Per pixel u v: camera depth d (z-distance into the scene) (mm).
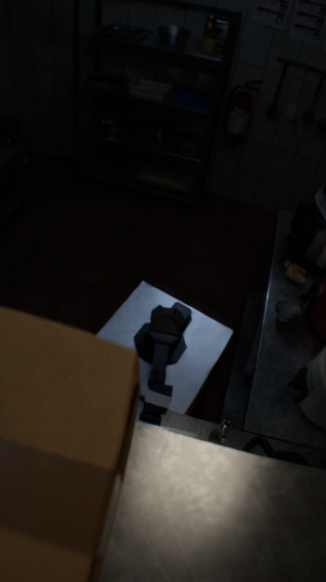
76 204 3048
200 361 1573
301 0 1918
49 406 211
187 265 2775
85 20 2381
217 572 303
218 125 2804
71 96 2919
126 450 242
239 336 2221
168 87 2430
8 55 2720
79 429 205
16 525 167
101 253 2757
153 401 997
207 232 3006
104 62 2623
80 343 239
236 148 2912
